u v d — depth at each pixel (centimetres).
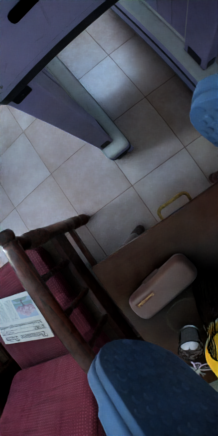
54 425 50.8
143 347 7.9
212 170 97.9
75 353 53.4
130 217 110.2
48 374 68.3
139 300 45.6
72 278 78.0
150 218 107.9
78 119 54.6
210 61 69.1
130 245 49.9
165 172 103.2
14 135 119.1
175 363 7.5
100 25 98.8
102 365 6.2
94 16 24.6
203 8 47.7
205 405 5.5
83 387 56.5
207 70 74.0
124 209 110.3
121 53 98.9
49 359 78.8
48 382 65.3
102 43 100.2
